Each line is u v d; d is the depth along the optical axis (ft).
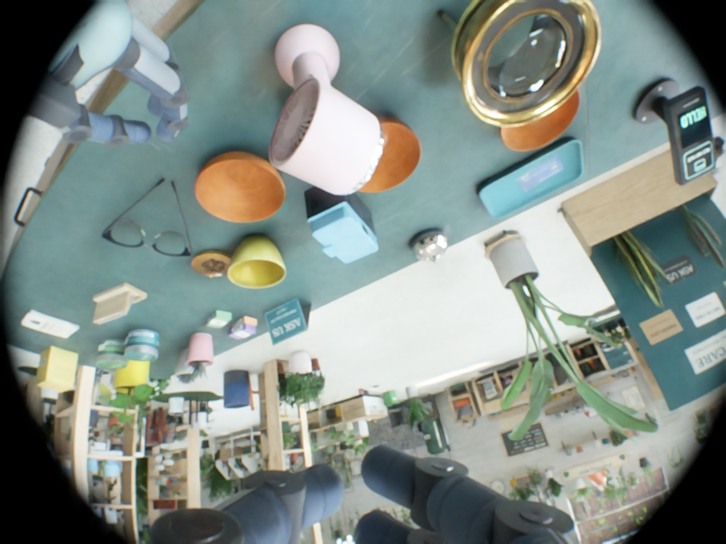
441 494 0.267
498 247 8.104
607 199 7.093
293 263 2.322
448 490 0.268
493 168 1.919
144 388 2.903
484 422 26.403
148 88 0.575
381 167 1.647
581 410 23.208
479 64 1.006
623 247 6.930
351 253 1.839
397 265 2.645
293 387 11.409
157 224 1.736
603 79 1.507
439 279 9.804
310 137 0.783
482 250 8.848
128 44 0.459
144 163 1.407
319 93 0.783
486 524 0.219
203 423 15.051
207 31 1.037
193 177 1.539
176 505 14.233
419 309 11.486
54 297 2.052
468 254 8.876
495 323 14.796
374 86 1.353
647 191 6.681
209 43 1.071
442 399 28.871
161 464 16.804
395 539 0.301
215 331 2.987
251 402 13.301
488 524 0.218
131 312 2.425
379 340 13.437
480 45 0.952
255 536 0.228
